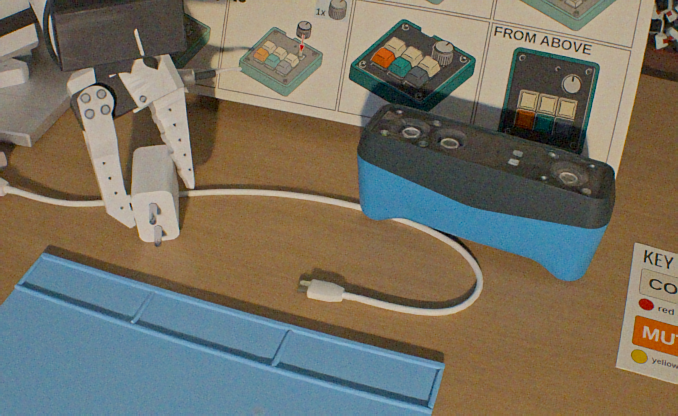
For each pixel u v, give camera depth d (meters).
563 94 0.472
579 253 0.396
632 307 0.402
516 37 0.472
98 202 0.458
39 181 0.479
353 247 0.438
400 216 0.440
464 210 0.412
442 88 0.494
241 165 0.499
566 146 0.479
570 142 0.478
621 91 0.461
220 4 0.525
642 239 0.450
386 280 0.417
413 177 0.415
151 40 0.336
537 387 0.358
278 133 0.531
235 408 0.341
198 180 0.484
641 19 0.446
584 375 0.364
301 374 0.356
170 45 0.343
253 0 0.517
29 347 0.362
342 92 0.514
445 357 0.373
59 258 0.413
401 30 0.493
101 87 0.399
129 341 0.370
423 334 0.385
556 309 0.401
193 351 0.367
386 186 0.429
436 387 0.352
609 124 0.468
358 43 0.503
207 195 0.472
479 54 0.482
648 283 0.417
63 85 0.557
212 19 0.529
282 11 0.513
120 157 0.503
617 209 0.473
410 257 0.432
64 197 0.466
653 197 0.485
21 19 0.521
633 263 0.431
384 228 0.452
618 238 0.450
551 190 0.382
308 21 0.509
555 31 0.464
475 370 0.367
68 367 0.354
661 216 0.469
